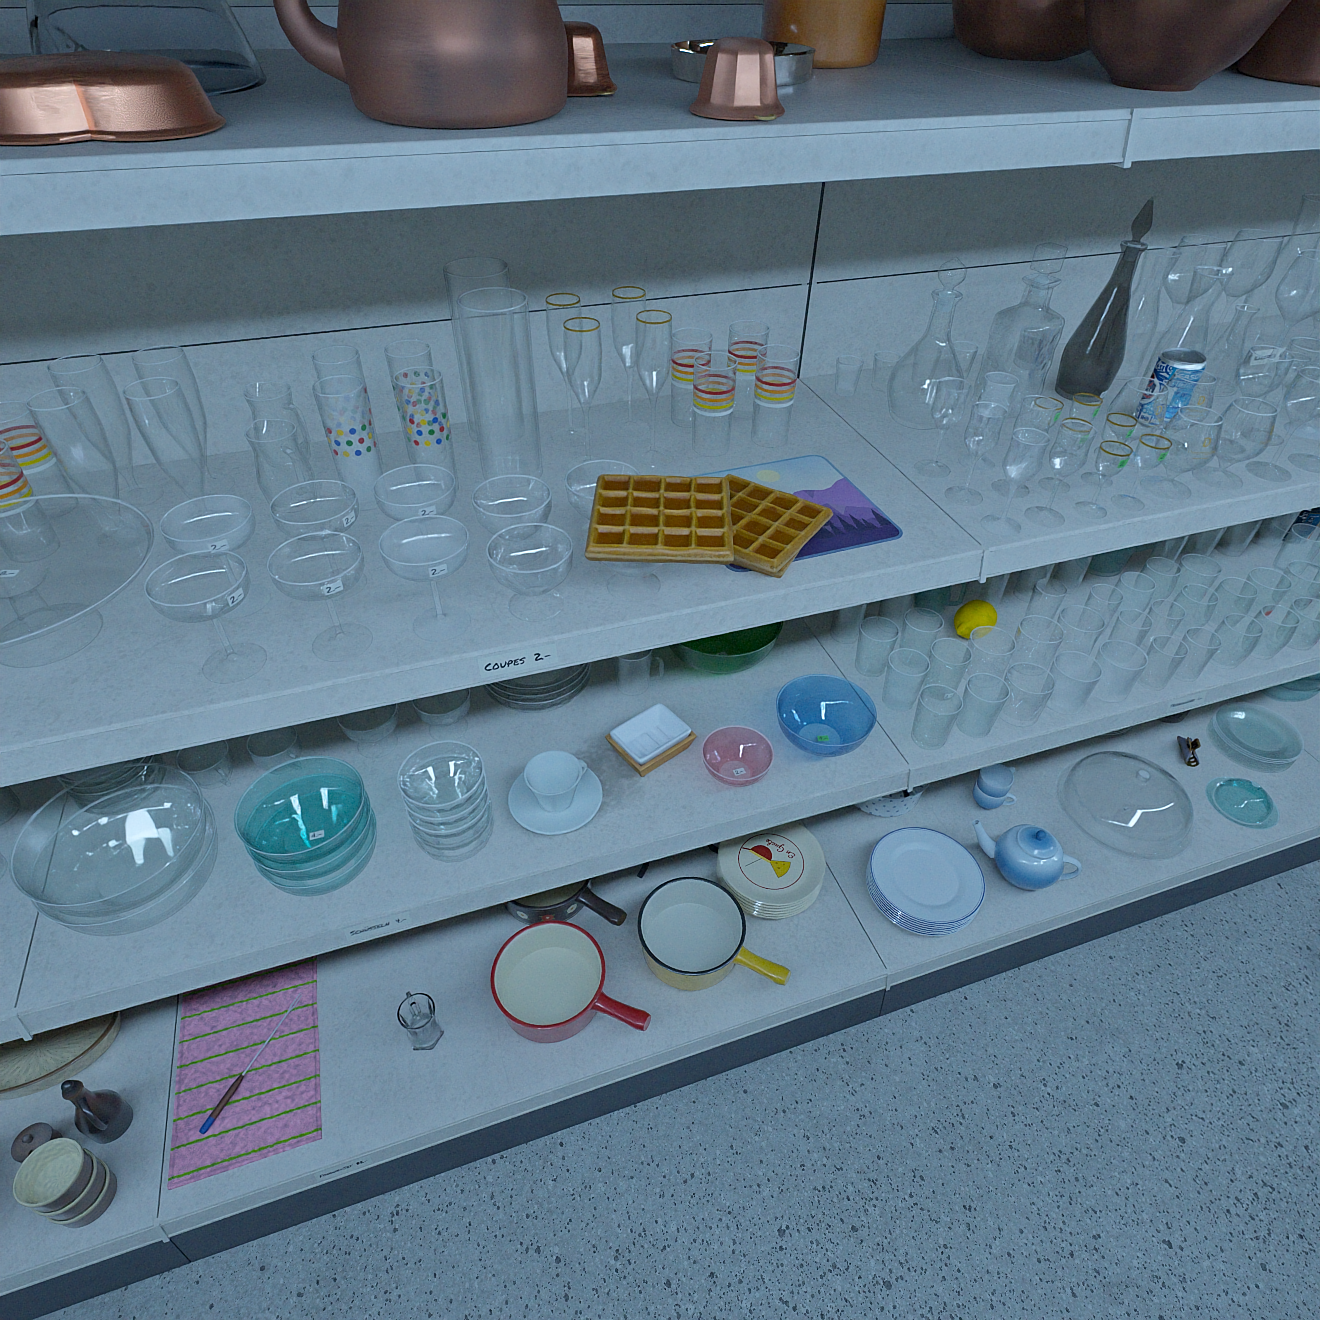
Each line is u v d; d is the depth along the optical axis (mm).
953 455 1279
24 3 914
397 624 953
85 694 860
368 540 1079
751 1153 1540
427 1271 1398
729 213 1259
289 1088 1456
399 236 1134
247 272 1102
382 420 1290
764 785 1357
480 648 925
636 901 1749
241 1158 1374
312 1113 1427
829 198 1294
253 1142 1392
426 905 1189
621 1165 1521
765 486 1134
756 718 1470
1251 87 874
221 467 1212
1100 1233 1455
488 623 958
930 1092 1626
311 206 594
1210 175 1493
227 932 1146
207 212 577
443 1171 1499
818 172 696
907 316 1477
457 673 926
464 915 1717
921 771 1403
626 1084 1542
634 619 968
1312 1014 1756
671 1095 1613
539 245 1200
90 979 1092
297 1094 1449
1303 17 868
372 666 900
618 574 1033
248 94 731
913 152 714
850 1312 1367
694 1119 1581
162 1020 1545
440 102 605
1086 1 833
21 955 1115
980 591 1761
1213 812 1952
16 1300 1294
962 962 1716
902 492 1194
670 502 975
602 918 1718
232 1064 1485
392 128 629
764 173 683
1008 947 1748
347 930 1166
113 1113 1365
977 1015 1742
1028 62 998
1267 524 1980
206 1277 1386
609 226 1214
